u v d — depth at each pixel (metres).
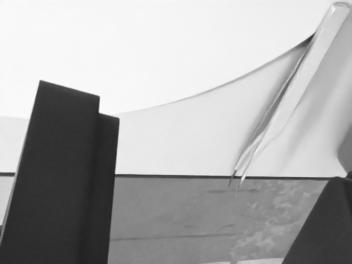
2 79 0.290
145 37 0.306
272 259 2.483
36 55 0.289
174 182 1.952
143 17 0.298
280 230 2.369
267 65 0.355
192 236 2.174
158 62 0.319
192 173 0.391
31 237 0.050
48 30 0.283
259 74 0.357
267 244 2.397
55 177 0.055
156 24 0.304
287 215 2.321
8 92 0.296
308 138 0.413
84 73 0.306
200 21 0.313
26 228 0.051
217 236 2.233
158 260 2.188
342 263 0.067
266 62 0.349
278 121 0.377
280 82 0.368
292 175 0.433
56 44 0.289
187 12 0.306
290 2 0.327
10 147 0.322
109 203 0.057
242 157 0.397
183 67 0.328
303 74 0.361
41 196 0.053
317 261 0.072
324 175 0.448
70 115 0.061
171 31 0.310
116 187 1.864
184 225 2.115
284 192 2.217
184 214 2.076
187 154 0.378
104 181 0.059
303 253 0.076
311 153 0.425
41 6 0.274
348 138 0.422
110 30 0.296
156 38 0.309
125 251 2.082
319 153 0.429
